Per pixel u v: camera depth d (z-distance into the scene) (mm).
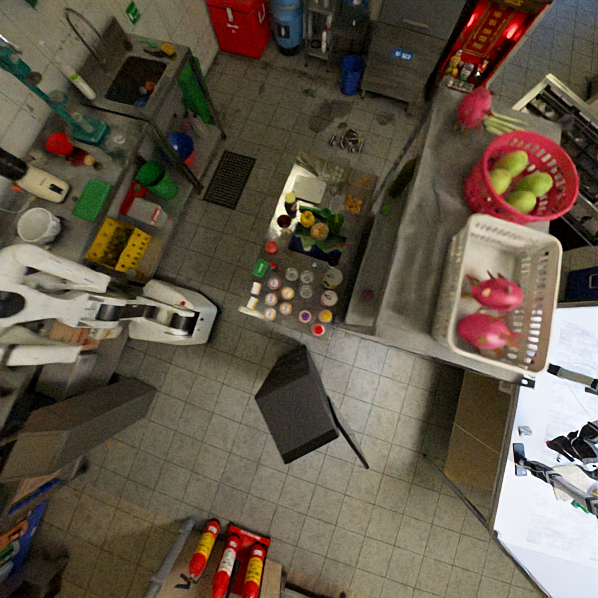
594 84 2272
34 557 1631
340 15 1979
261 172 2174
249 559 1560
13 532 1517
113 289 1714
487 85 2272
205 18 2084
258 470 1790
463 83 2057
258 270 1195
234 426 1840
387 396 1872
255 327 1958
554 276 496
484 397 1650
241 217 2106
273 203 2125
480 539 1705
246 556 1651
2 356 762
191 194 2143
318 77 2343
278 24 2096
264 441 1823
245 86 2329
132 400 1599
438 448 1809
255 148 2214
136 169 1971
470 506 1267
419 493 1759
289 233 1175
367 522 1730
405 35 1664
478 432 1614
